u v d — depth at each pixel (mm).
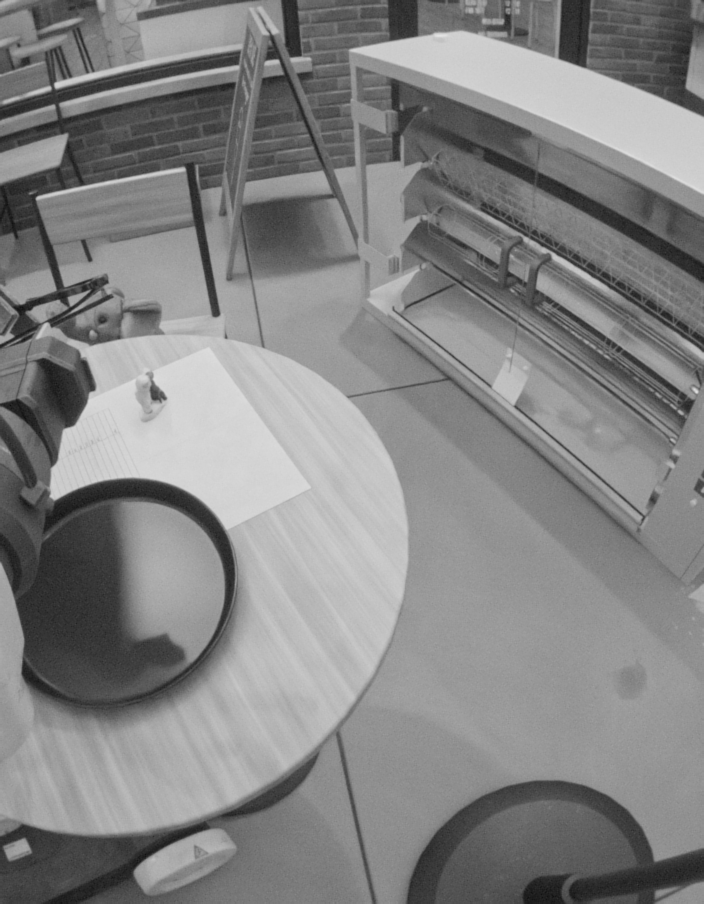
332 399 831
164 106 2575
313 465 758
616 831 939
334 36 2478
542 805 1007
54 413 357
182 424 819
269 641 607
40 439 340
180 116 2625
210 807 490
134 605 640
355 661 586
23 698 254
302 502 722
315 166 2923
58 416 364
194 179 1231
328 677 576
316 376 863
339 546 679
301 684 573
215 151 2779
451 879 926
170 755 526
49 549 693
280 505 722
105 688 575
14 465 285
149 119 2605
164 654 600
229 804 492
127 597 647
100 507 732
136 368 903
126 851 890
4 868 856
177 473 763
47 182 2700
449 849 975
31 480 275
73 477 769
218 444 791
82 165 2687
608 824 953
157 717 554
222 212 2687
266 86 2600
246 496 733
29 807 482
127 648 606
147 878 860
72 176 2712
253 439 792
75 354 375
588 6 2468
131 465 776
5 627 245
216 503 728
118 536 702
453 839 990
